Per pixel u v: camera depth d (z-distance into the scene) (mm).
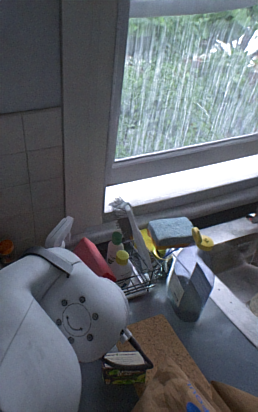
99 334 239
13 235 765
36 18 507
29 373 175
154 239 654
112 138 742
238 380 572
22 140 618
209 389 553
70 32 517
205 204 913
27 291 242
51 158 667
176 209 899
